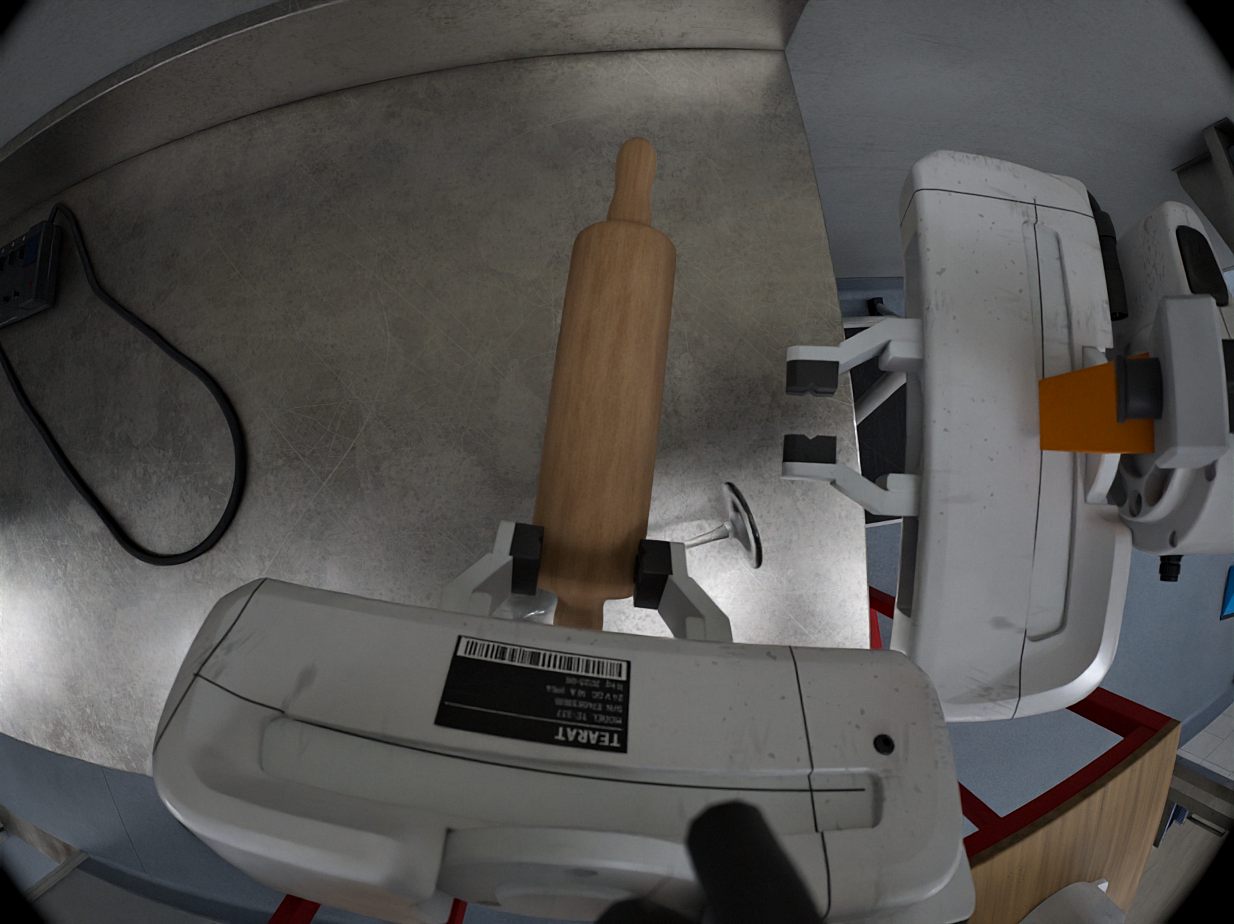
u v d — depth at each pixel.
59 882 0.950
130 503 0.379
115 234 0.381
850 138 0.590
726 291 0.395
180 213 0.383
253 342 0.384
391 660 0.129
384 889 0.083
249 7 0.289
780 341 0.395
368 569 0.384
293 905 0.491
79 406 0.378
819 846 0.104
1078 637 0.146
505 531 0.183
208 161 0.385
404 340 0.388
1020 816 0.392
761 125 0.398
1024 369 0.162
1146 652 1.333
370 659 0.128
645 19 0.359
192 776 0.087
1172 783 1.146
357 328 0.387
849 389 0.396
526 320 0.390
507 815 0.106
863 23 0.384
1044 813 0.379
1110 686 1.326
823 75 0.467
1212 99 0.317
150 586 0.378
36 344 0.376
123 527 0.378
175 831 1.234
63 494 0.376
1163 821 1.229
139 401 0.380
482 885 0.101
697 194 0.395
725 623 0.163
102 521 0.371
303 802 0.093
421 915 0.101
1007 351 0.164
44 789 1.211
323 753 0.109
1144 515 0.153
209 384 0.376
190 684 0.106
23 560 0.373
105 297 0.373
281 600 0.136
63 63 0.243
